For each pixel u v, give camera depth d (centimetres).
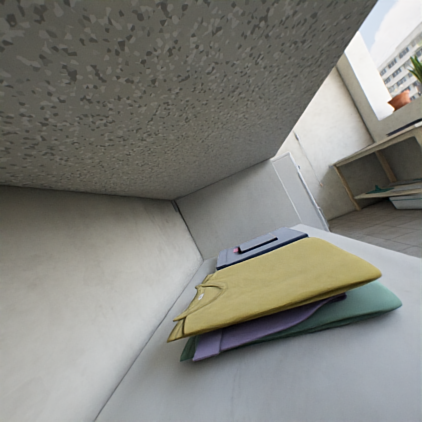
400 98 194.3
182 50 17.8
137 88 19.8
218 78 23.2
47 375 22.5
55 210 32.5
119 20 13.8
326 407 15.7
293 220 87.9
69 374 24.3
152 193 64.1
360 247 40.0
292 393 17.6
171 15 14.8
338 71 240.3
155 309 44.6
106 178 37.9
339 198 247.1
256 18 17.9
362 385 16.2
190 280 70.0
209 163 57.2
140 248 50.4
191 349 28.3
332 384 17.1
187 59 18.9
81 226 35.9
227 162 64.6
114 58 16.0
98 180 37.3
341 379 17.2
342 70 234.4
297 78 30.6
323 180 249.0
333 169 246.5
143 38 15.5
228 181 91.6
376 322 21.2
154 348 34.3
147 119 25.3
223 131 38.9
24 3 11.3
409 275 26.4
